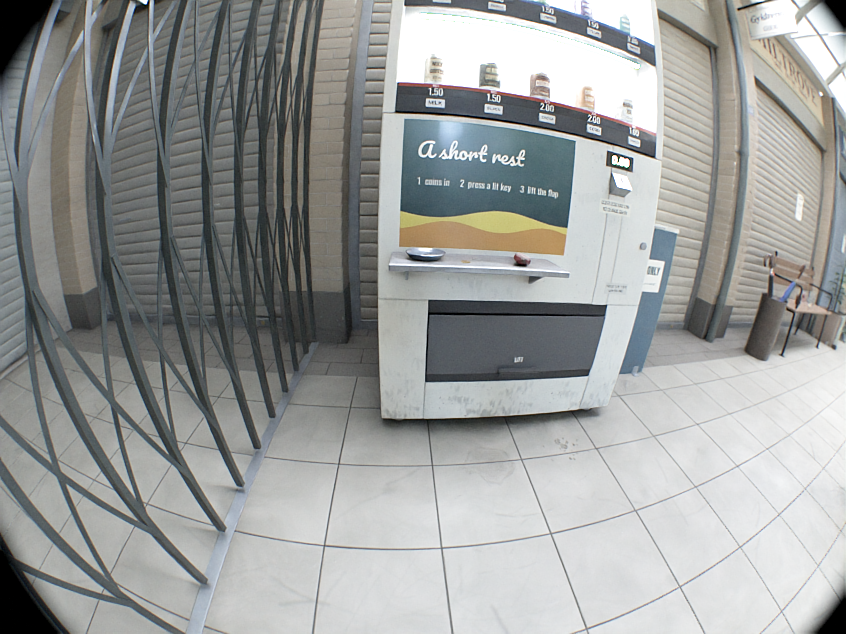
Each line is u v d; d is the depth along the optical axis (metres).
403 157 0.786
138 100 1.155
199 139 1.368
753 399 1.193
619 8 0.688
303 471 0.876
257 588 0.484
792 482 0.612
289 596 0.489
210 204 0.616
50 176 0.995
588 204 0.872
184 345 0.561
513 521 0.757
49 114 0.759
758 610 0.263
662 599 0.441
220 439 0.663
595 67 0.794
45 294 1.140
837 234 2.027
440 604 0.525
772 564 0.368
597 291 0.983
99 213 0.291
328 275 1.571
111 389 0.337
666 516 0.690
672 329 2.134
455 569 0.617
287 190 1.390
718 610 0.337
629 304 1.015
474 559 0.645
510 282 0.945
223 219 1.571
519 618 0.481
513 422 1.176
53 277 1.219
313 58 1.136
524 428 1.143
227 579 0.479
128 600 0.192
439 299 0.946
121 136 1.219
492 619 0.485
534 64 0.791
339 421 1.125
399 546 0.674
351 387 1.338
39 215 0.976
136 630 0.226
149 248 1.551
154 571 0.405
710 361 1.639
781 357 1.655
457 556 0.654
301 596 0.497
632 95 0.833
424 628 0.464
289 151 1.319
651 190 0.865
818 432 0.793
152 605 0.315
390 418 1.170
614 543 0.645
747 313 2.219
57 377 0.208
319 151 1.339
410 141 0.771
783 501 0.558
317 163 1.360
